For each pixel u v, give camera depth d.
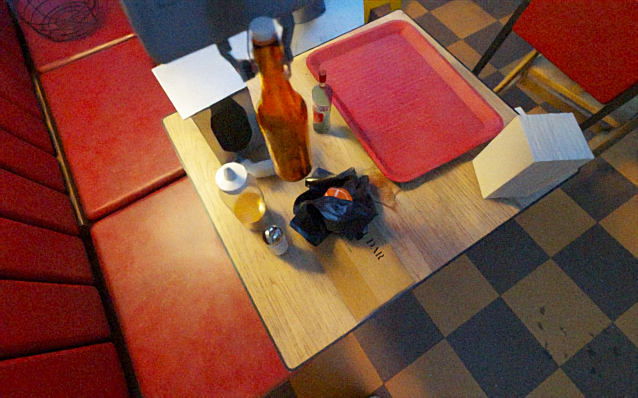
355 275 0.512
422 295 1.208
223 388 0.700
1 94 0.882
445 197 0.569
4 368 0.484
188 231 0.856
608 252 1.261
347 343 1.144
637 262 1.242
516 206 0.559
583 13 0.744
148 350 0.735
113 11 1.241
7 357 0.514
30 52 1.165
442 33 1.798
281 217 0.560
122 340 0.814
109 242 0.847
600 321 1.157
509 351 1.122
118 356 0.720
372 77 0.688
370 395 1.075
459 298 1.200
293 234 0.547
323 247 0.532
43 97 1.078
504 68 1.678
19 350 0.527
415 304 1.195
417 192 0.575
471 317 1.171
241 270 0.523
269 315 0.493
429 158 0.600
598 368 1.095
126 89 1.073
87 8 1.233
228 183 0.398
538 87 1.359
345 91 0.673
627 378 1.081
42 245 0.694
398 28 0.740
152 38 0.248
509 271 1.238
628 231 1.294
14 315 0.546
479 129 0.626
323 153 0.613
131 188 0.914
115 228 0.864
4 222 0.637
